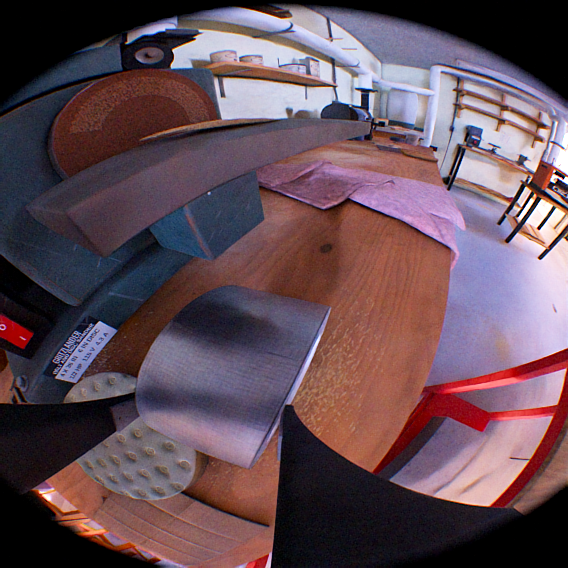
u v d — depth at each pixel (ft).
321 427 0.430
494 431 1.785
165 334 0.226
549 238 5.025
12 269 0.376
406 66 2.425
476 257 4.225
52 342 0.424
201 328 0.233
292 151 0.218
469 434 1.409
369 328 0.598
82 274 0.458
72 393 0.386
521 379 0.949
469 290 3.620
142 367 0.206
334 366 0.535
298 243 0.845
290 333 0.233
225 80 1.071
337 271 0.741
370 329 0.595
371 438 0.396
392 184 1.165
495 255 4.270
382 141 2.710
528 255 4.284
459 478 1.340
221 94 1.222
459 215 0.983
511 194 5.830
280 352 0.212
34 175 0.198
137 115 0.263
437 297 0.649
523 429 1.574
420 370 0.502
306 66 1.165
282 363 0.202
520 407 1.912
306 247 0.827
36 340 0.395
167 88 0.240
